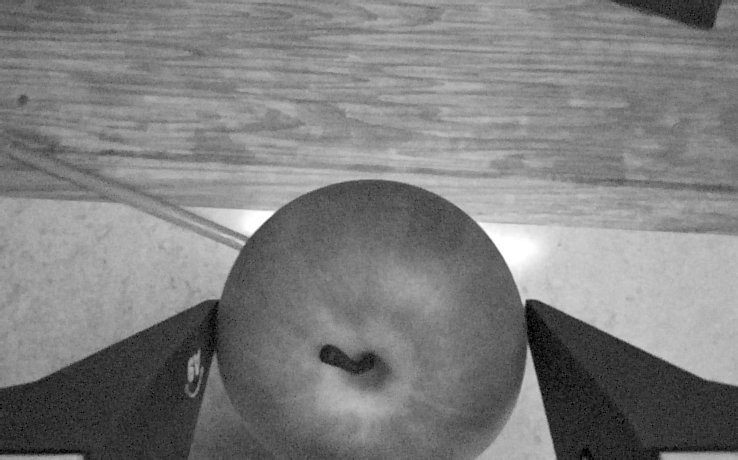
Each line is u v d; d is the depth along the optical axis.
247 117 0.316
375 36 0.324
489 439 0.118
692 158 0.332
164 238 0.310
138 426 0.087
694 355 0.327
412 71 0.324
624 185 0.328
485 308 0.112
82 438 0.076
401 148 0.321
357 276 0.108
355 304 0.108
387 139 0.320
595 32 0.333
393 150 0.320
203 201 0.311
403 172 0.320
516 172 0.324
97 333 0.305
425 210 0.116
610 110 0.331
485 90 0.326
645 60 0.334
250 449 0.306
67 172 0.298
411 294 0.108
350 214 0.113
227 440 0.306
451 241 0.113
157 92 0.313
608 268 0.327
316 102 0.319
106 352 0.102
